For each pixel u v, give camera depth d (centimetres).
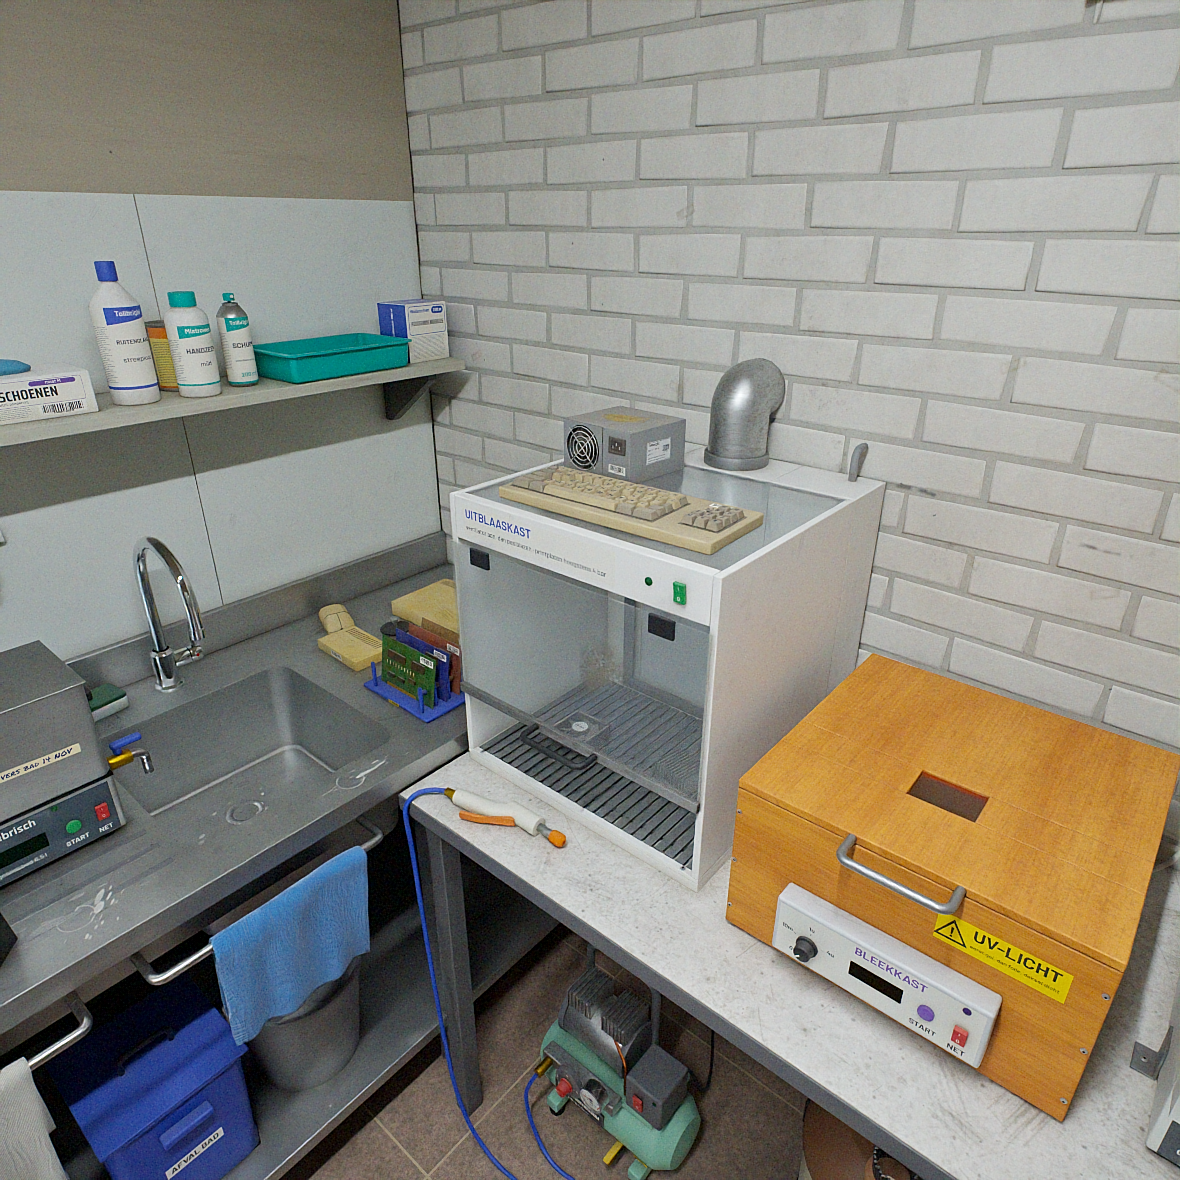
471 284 174.7
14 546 136.5
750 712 110.3
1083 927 77.8
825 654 127.6
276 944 115.7
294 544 178.2
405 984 174.8
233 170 147.1
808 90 116.7
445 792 130.7
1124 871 84.5
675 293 142.3
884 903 89.9
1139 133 94.3
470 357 182.4
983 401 115.1
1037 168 102.1
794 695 121.9
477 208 166.2
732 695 104.0
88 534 145.0
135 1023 137.3
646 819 123.9
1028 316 107.9
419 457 198.5
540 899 114.3
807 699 127.0
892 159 112.4
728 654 99.6
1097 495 109.4
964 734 107.1
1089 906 80.2
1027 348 109.3
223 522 164.0
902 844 88.1
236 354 142.6
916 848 87.5
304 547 180.3
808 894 96.1
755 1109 170.0
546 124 148.3
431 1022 166.6
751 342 135.6
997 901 80.7
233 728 159.8
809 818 93.0
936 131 107.8
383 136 167.9
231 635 170.5
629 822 124.5
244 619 171.8
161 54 133.4
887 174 113.7
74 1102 125.0
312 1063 149.9
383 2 160.0
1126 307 100.7
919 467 124.0
